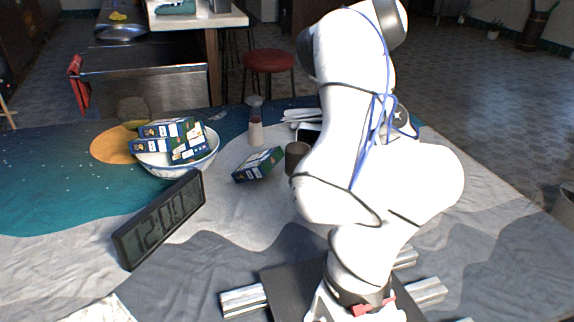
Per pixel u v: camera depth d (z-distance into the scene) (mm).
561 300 797
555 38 4871
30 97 3327
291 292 741
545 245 934
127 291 784
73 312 740
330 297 624
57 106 3191
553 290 819
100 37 1861
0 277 805
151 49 1787
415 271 851
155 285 799
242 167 1103
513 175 2508
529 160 2675
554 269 869
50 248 878
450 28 6004
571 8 4627
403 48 4974
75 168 1154
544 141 2919
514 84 3955
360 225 525
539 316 763
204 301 769
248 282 812
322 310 649
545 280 841
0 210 984
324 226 968
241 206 1025
